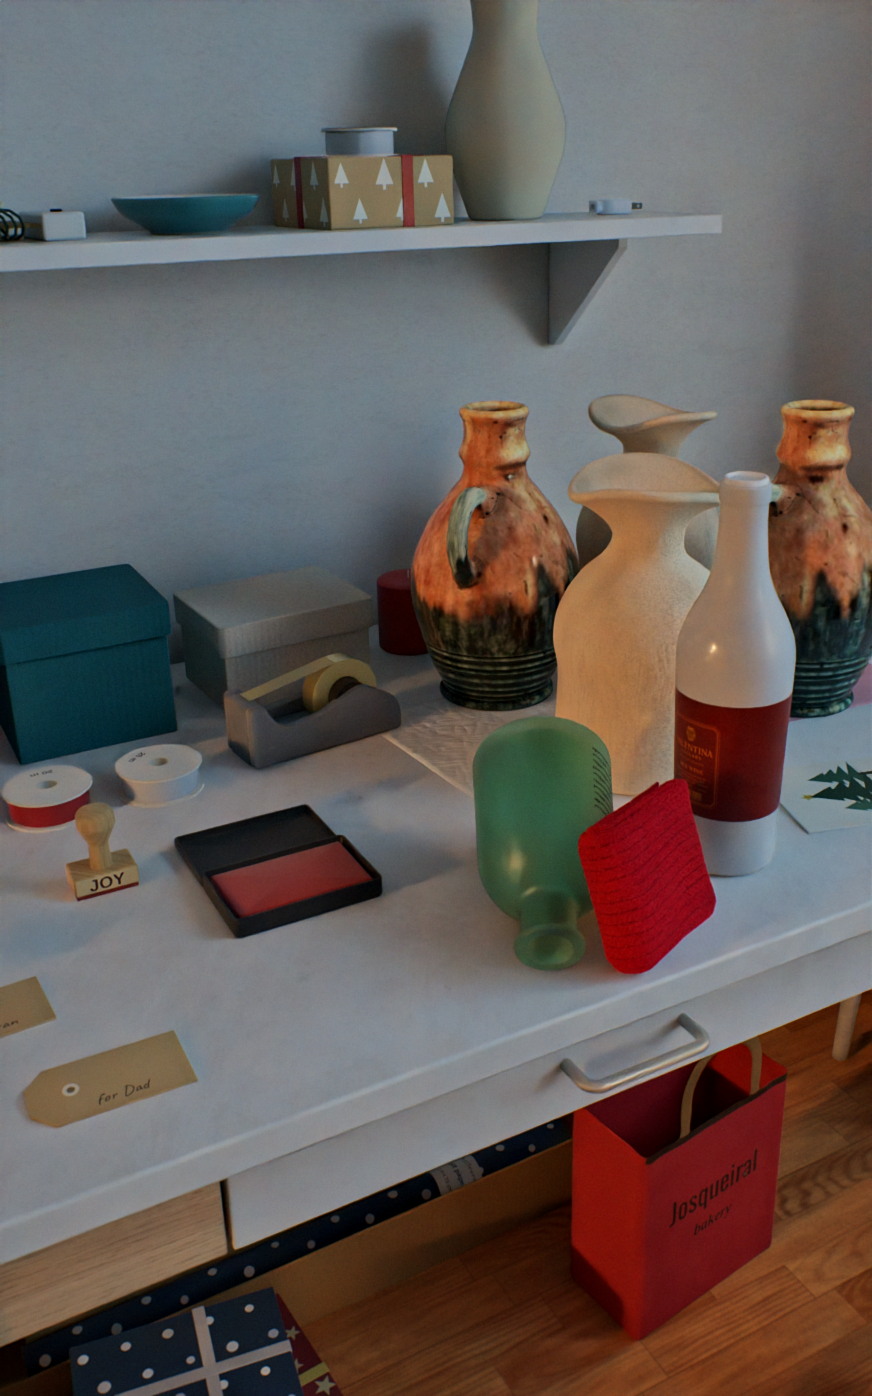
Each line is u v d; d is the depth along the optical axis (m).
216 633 1.164
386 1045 0.746
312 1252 1.418
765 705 0.859
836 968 0.942
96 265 1.014
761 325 1.581
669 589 0.986
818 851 0.944
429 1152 0.800
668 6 1.381
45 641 1.076
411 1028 0.760
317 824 0.990
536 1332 1.433
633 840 0.791
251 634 1.174
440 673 1.212
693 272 1.507
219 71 1.182
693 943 0.837
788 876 0.912
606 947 0.804
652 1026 0.864
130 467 1.260
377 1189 0.789
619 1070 0.862
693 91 1.429
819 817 0.987
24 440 1.203
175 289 1.226
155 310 1.223
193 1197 0.724
